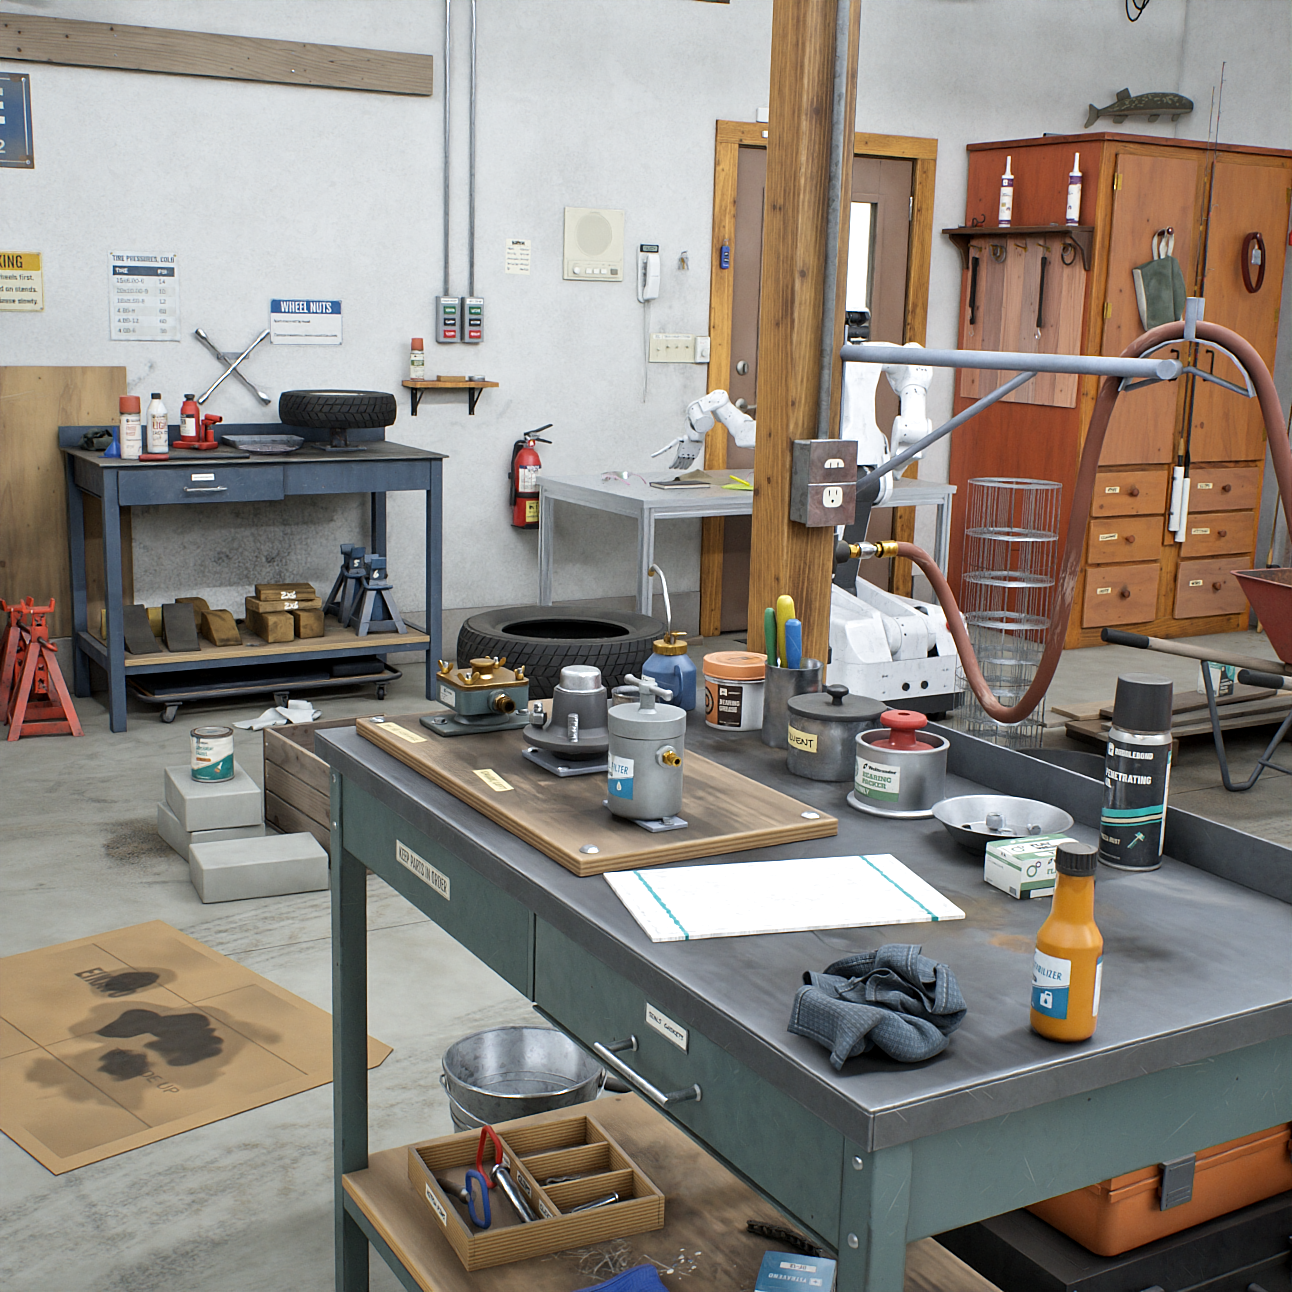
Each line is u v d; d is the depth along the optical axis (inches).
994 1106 51.32
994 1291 83.06
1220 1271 94.26
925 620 230.47
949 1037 53.75
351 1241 93.39
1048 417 284.75
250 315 240.04
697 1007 56.80
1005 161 288.79
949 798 74.56
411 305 251.68
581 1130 95.91
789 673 86.58
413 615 260.26
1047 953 53.17
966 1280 83.93
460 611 264.10
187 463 214.16
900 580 307.00
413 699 238.88
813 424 96.31
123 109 226.35
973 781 82.61
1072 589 91.97
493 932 72.75
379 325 249.80
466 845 72.54
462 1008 136.88
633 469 275.85
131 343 232.62
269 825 181.05
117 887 161.85
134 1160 111.79
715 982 57.58
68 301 227.50
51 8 219.60
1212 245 283.92
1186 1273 92.86
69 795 190.15
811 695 84.99
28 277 224.27
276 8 233.78
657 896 65.09
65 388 229.08
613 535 276.33
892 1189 50.49
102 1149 112.77
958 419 92.66
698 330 276.99
